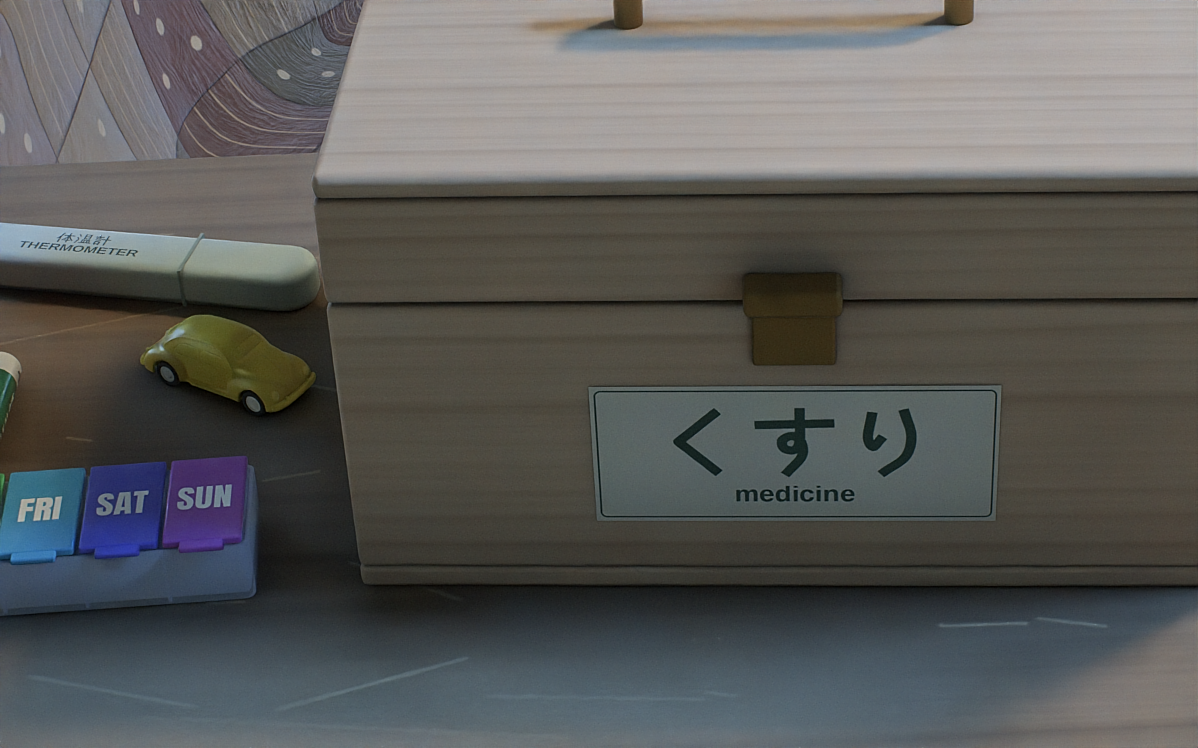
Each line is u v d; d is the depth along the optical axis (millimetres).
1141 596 818
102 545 824
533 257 766
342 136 774
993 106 769
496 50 812
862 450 797
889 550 819
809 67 793
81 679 812
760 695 791
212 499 840
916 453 797
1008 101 771
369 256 770
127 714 798
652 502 814
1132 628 806
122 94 2258
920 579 825
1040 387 780
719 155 755
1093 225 748
